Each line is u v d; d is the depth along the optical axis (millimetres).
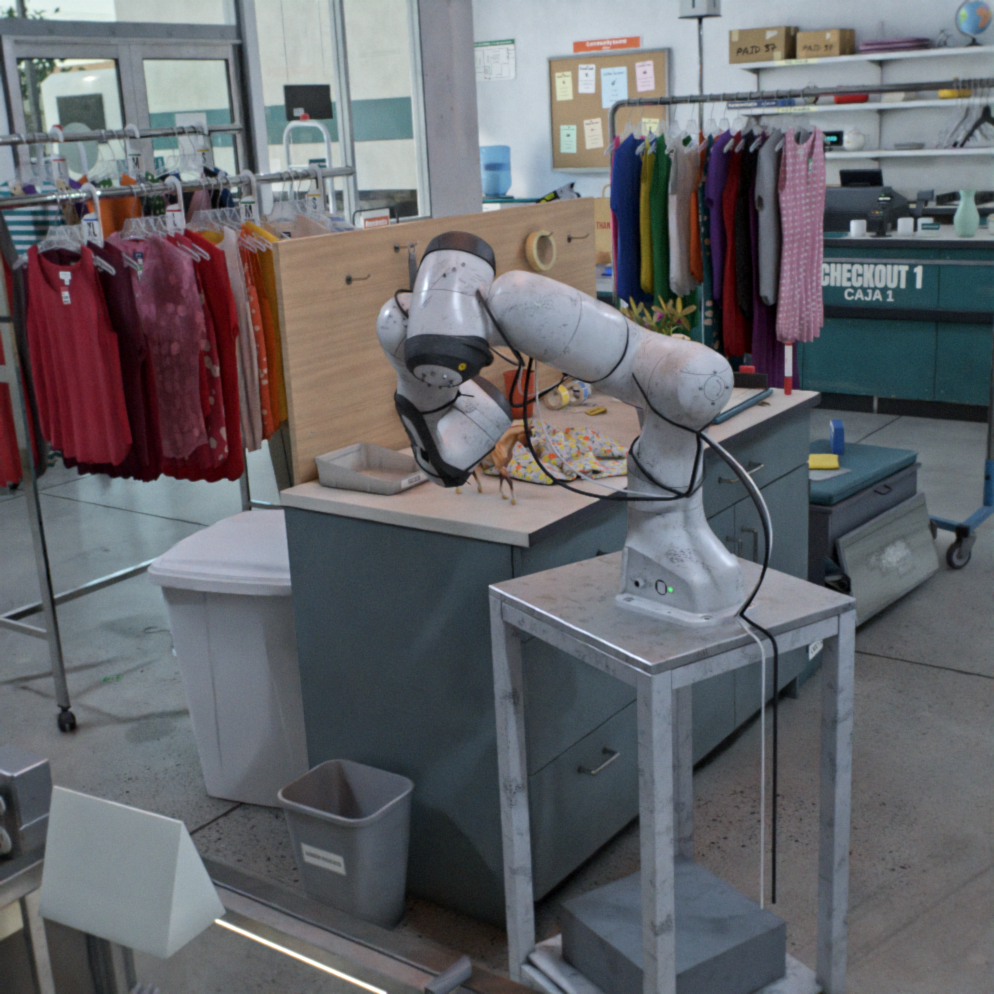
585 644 1884
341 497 2677
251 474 6352
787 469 3367
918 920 2655
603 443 2895
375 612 2677
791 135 4736
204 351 3744
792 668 3557
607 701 2753
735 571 1916
